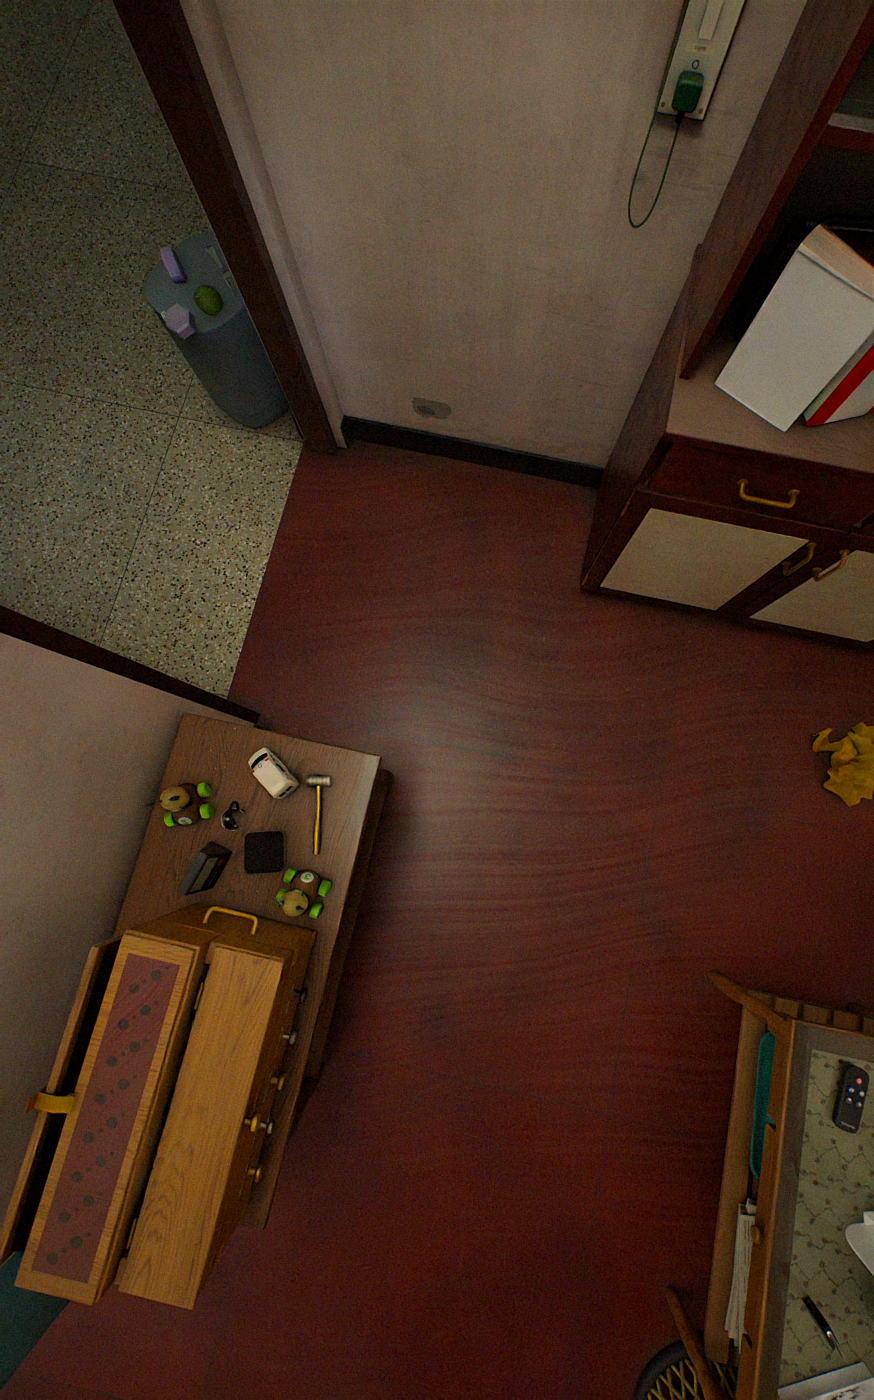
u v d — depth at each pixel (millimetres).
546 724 1612
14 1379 1325
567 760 1594
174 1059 811
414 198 1015
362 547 1704
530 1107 1436
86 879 945
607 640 1657
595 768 1590
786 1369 974
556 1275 1370
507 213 1005
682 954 1504
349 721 1609
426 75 836
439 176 969
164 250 1340
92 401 1787
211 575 1685
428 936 1507
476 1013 1474
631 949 1505
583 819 1565
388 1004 1477
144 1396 1321
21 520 1713
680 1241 1385
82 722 854
